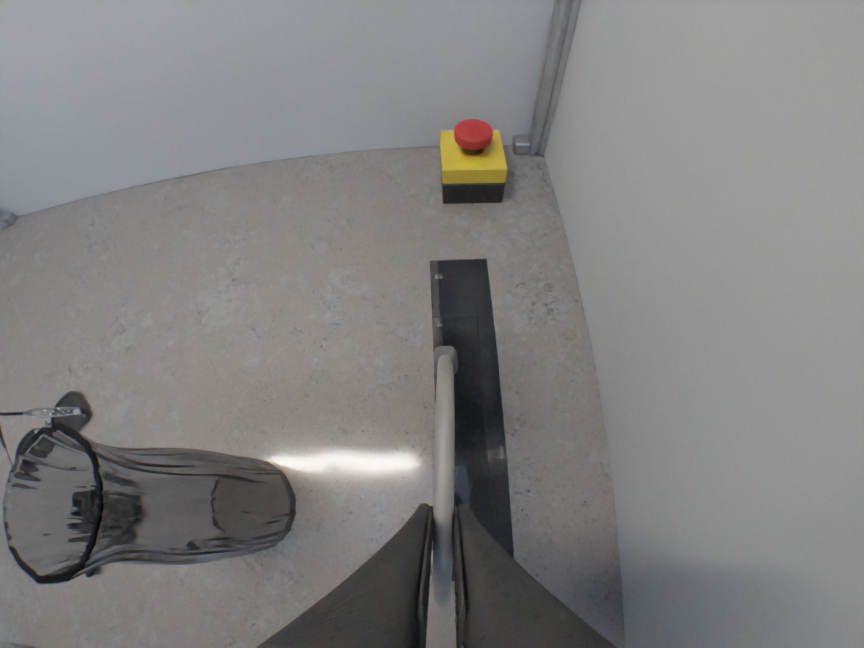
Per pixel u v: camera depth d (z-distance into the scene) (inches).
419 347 13.83
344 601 2.39
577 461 11.99
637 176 9.34
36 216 18.27
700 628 6.13
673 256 8.08
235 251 15.92
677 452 7.99
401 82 14.78
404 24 12.33
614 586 10.20
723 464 6.30
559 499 11.51
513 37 12.86
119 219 17.36
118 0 9.41
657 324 9.00
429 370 13.47
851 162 3.33
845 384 3.70
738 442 5.92
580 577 10.41
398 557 3.16
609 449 11.95
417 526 3.91
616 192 10.72
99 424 12.65
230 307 14.73
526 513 11.37
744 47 4.70
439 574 4.32
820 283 4.11
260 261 15.63
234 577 10.51
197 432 12.60
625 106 9.34
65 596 9.67
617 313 11.35
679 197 7.57
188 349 13.99
